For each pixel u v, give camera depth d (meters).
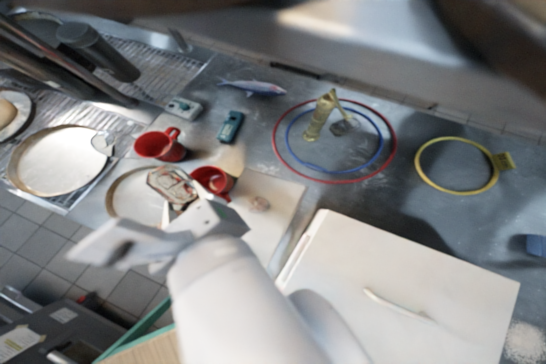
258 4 0.097
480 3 0.071
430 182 0.448
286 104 0.531
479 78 0.088
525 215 0.430
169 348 0.386
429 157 0.475
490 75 0.085
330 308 0.160
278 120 0.506
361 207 0.445
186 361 0.093
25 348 0.783
